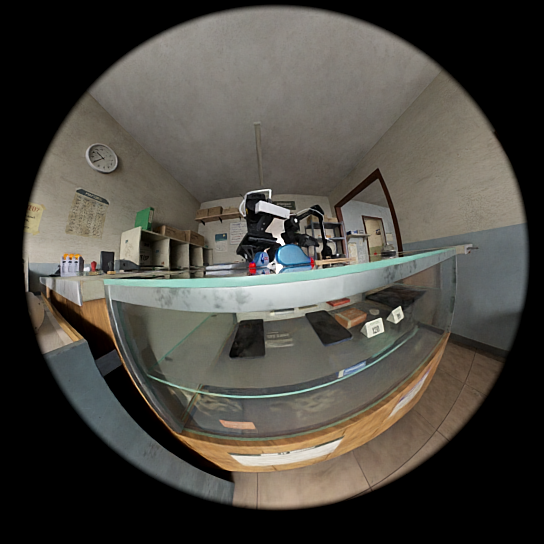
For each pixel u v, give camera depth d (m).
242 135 0.894
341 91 0.361
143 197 0.770
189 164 1.103
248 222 0.320
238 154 1.175
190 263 1.685
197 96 0.341
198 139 0.789
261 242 0.283
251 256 0.272
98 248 0.339
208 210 2.001
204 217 1.941
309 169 1.573
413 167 0.531
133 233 0.578
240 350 0.166
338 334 0.184
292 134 0.933
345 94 0.379
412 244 0.763
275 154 1.255
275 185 2.014
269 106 0.584
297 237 0.578
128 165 0.462
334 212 2.305
